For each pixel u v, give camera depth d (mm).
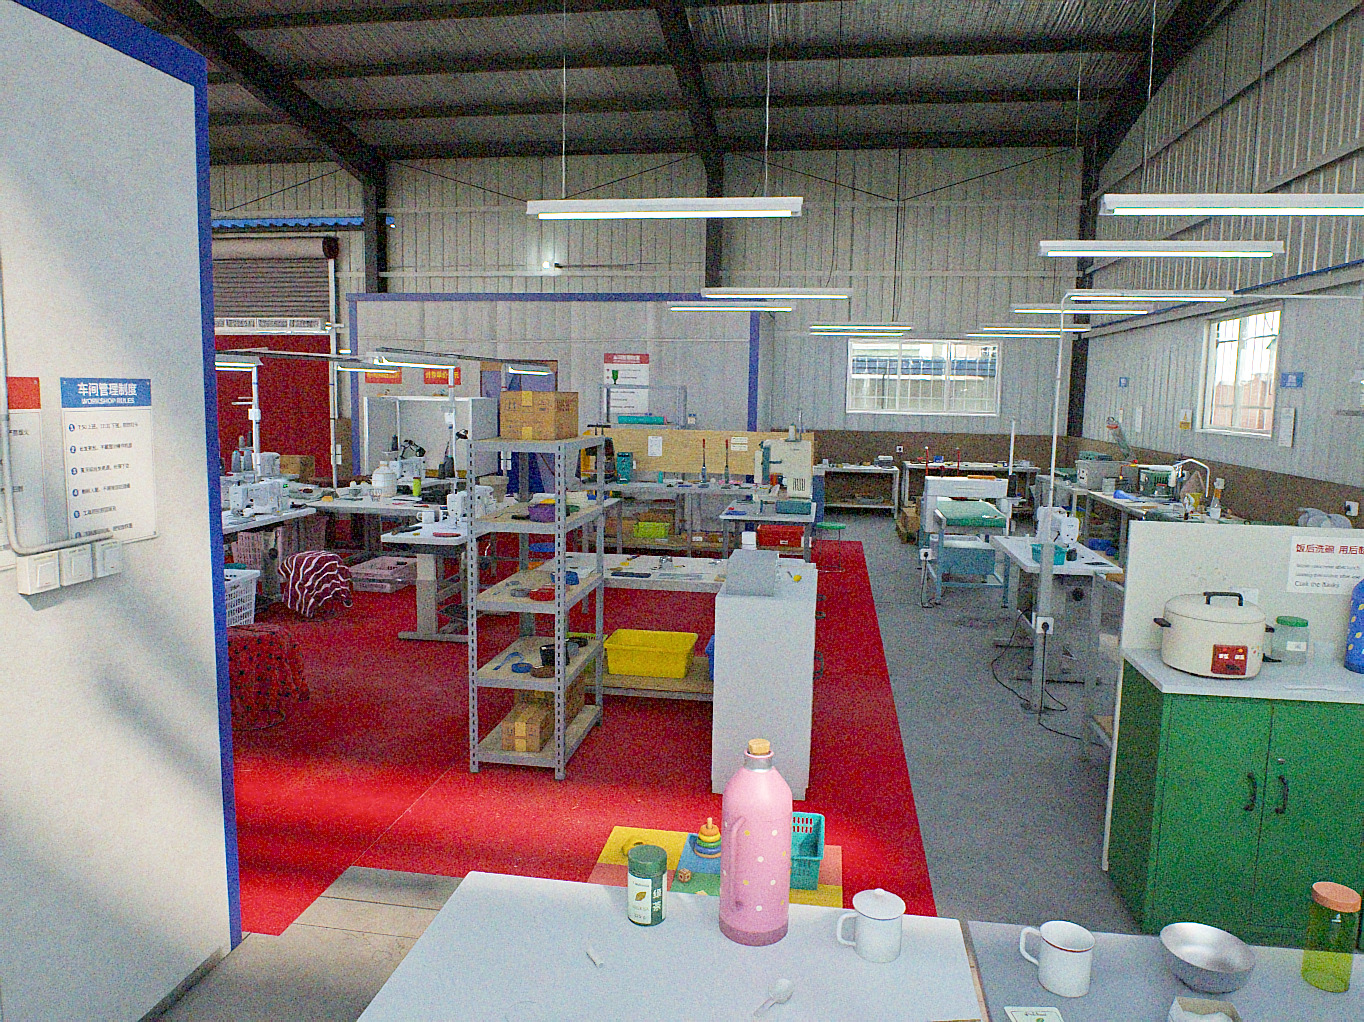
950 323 13520
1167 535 3294
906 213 13440
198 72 2575
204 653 2707
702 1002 1549
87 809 2280
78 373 2209
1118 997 1573
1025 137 12859
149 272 2429
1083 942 1619
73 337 2189
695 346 11241
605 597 7901
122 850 2402
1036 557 5632
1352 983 1611
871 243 13563
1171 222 9813
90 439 2249
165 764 2556
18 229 2024
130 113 2336
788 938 1738
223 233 15119
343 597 7066
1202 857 2991
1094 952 1703
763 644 3978
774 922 1710
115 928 2382
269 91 11647
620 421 10156
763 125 13053
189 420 2608
